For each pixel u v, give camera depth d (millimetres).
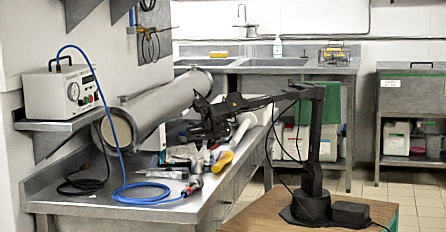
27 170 1956
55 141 1956
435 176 4683
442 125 4733
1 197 1883
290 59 4750
